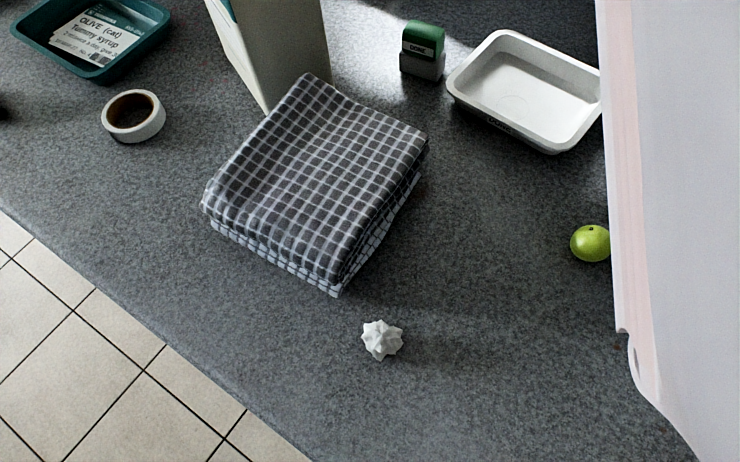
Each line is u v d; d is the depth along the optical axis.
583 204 0.475
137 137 0.534
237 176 0.424
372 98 0.554
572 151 0.505
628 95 0.111
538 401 0.392
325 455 0.381
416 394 0.399
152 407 1.275
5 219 1.580
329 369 0.413
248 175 0.427
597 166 0.495
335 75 0.574
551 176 0.492
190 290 0.454
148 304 0.449
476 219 0.473
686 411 0.086
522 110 0.531
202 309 0.444
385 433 0.387
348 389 0.404
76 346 1.365
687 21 0.058
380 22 0.613
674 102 0.069
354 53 0.590
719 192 0.052
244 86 0.574
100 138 0.547
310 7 0.451
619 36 0.114
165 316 0.443
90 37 0.614
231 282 0.455
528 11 0.609
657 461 0.367
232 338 0.430
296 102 0.459
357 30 0.609
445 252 0.458
